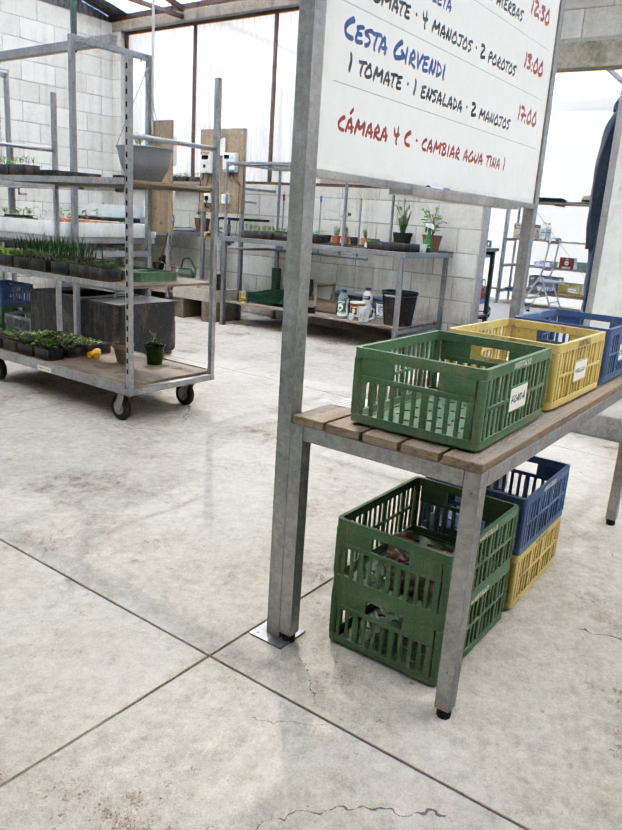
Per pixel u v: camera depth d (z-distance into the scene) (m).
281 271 7.114
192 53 7.436
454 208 5.913
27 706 1.455
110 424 3.374
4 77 5.807
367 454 1.487
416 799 1.284
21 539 2.174
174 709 1.478
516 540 1.887
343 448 1.522
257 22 6.870
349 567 1.755
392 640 1.639
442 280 6.000
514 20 2.092
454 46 1.841
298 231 1.488
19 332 3.954
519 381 1.512
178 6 7.176
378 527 1.846
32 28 7.188
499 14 2.007
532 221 2.533
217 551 2.183
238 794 1.270
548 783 1.340
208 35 7.266
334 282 6.761
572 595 2.053
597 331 2.015
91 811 1.212
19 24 7.078
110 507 2.448
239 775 1.314
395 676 1.634
